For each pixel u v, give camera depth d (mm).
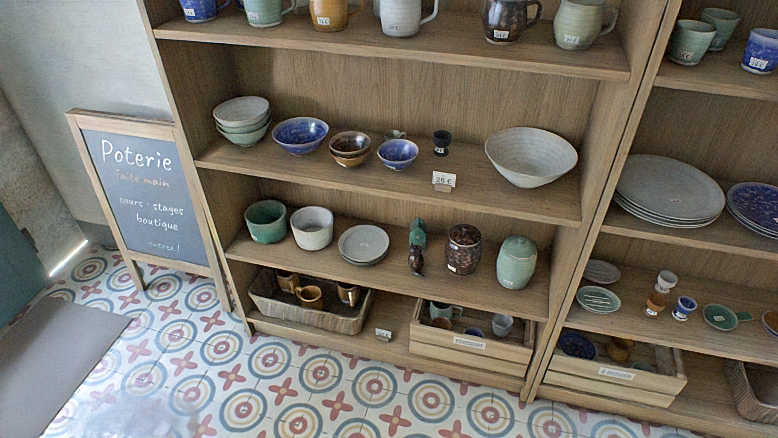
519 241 1273
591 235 1052
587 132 1153
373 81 1255
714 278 1358
